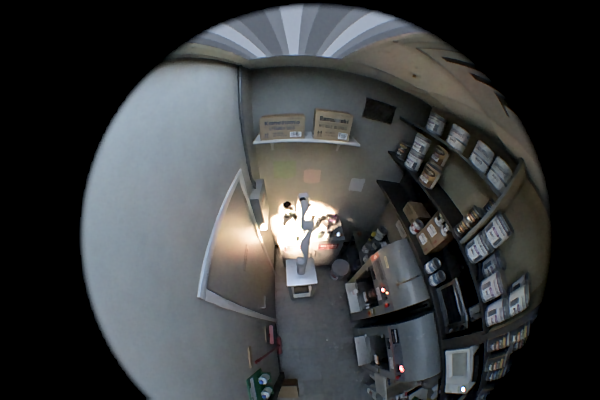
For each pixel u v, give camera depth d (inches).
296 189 71.99
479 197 26.73
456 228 28.81
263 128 36.18
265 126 35.75
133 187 5.36
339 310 91.75
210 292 20.22
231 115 23.69
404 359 33.95
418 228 47.66
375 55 9.26
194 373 8.56
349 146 54.73
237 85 19.89
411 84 18.53
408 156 44.71
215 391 9.91
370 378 62.01
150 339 4.83
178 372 5.94
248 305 40.25
